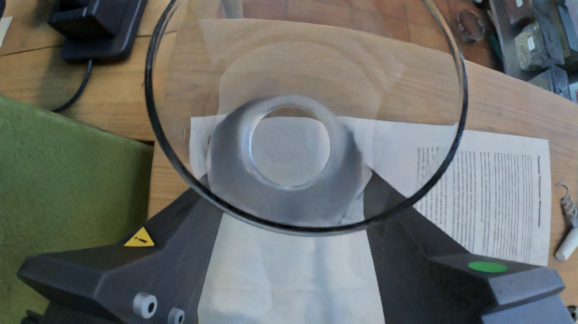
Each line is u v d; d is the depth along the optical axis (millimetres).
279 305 158
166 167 163
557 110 180
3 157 68
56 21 163
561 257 158
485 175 170
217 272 159
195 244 80
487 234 167
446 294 51
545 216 170
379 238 90
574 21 552
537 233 168
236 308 157
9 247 70
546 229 169
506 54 987
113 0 184
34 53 217
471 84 177
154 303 51
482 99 176
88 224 127
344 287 160
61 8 166
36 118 84
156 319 57
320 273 161
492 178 170
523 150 173
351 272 161
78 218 118
